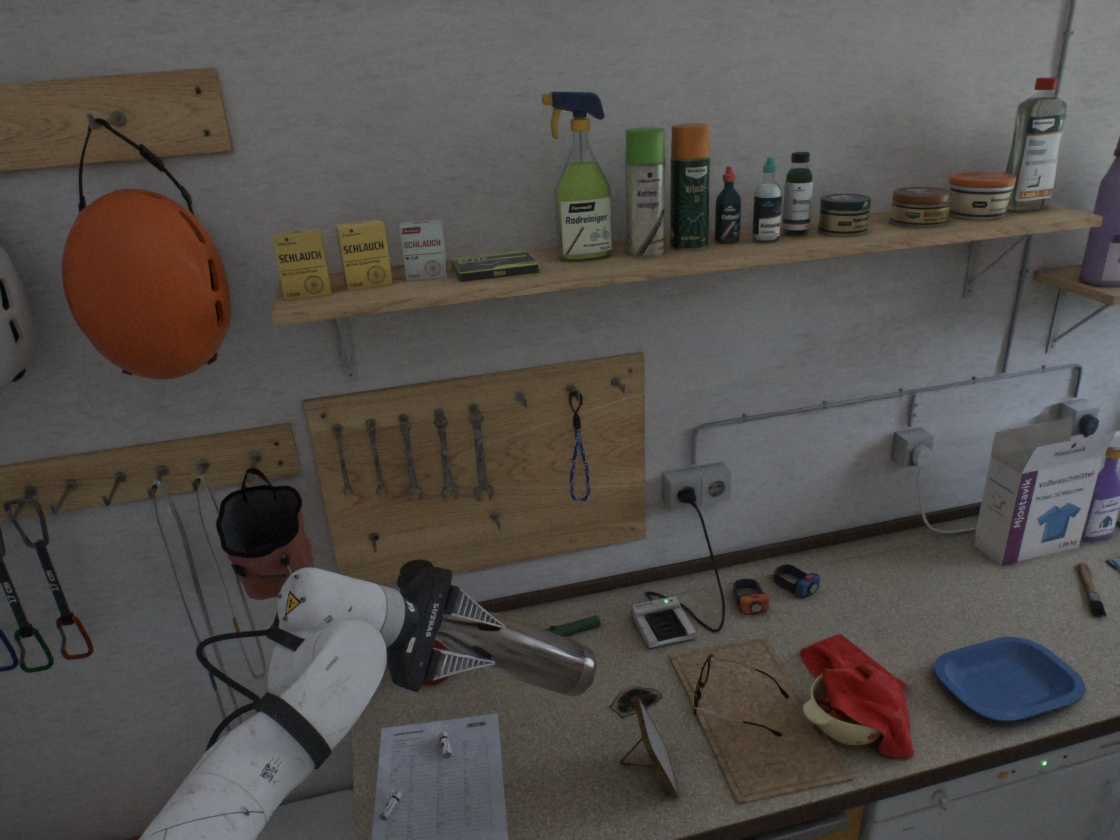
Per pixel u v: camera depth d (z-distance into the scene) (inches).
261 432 57.28
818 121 58.60
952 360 70.45
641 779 52.60
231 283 53.30
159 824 26.65
